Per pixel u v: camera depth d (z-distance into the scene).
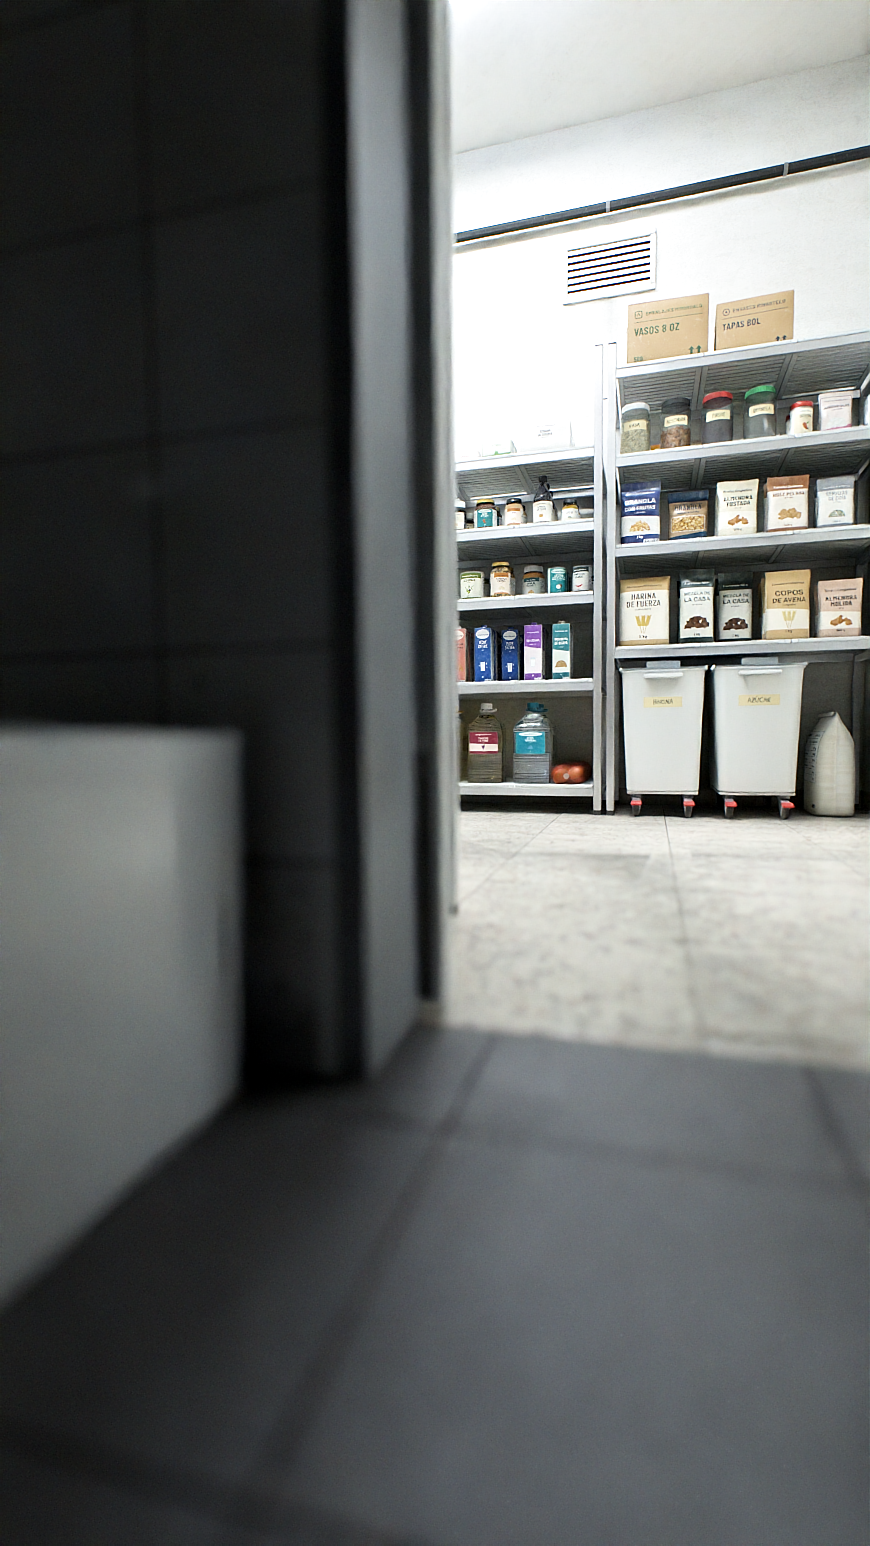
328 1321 0.402
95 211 0.709
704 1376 0.367
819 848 2.031
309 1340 0.390
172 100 0.681
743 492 2.771
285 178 0.655
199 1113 0.596
